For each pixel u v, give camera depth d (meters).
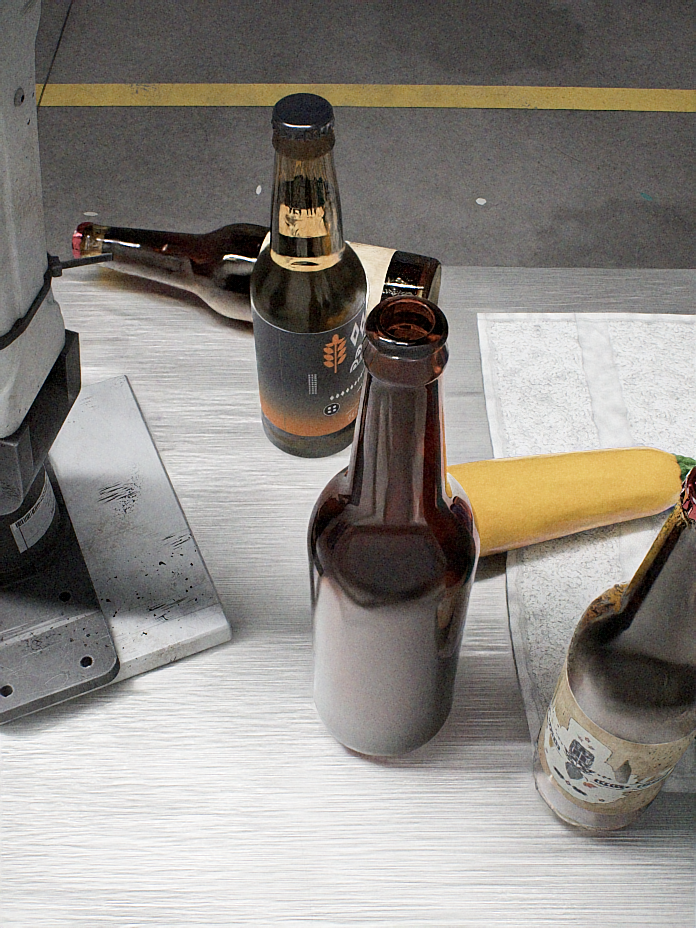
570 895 0.496
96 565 0.583
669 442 0.648
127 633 0.559
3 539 0.536
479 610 0.586
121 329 0.709
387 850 0.509
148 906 0.493
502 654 0.570
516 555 0.600
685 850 0.509
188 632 0.559
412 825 0.516
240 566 0.602
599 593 0.586
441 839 0.512
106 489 0.613
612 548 0.603
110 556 0.586
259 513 0.623
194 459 0.646
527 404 0.665
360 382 0.617
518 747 0.540
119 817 0.518
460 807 0.521
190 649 0.563
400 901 0.495
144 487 0.614
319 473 0.640
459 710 0.551
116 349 0.698
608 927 0.488
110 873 0.502
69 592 0.561
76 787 0.526
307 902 0.495
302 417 0.613
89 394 0.654
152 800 0.523
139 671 0.559
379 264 0.658
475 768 0.533
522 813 0.520
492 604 0.588
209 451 0.649
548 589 0.588
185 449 0.650
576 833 0.514
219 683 0.560
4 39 0.325
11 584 0.564
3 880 0.499
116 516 0.602
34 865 0.504
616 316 0.711
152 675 0.562
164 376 0.684
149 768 0.533
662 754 0.433
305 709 0.552
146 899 0.495
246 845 0.510
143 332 0.707
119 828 0.515
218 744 0.540
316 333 0.560
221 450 0.650
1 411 0.438
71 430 0.638
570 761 0.464
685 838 0.512
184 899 0.495
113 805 0.521
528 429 0.653
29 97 0.358
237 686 0.559
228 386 0.680
